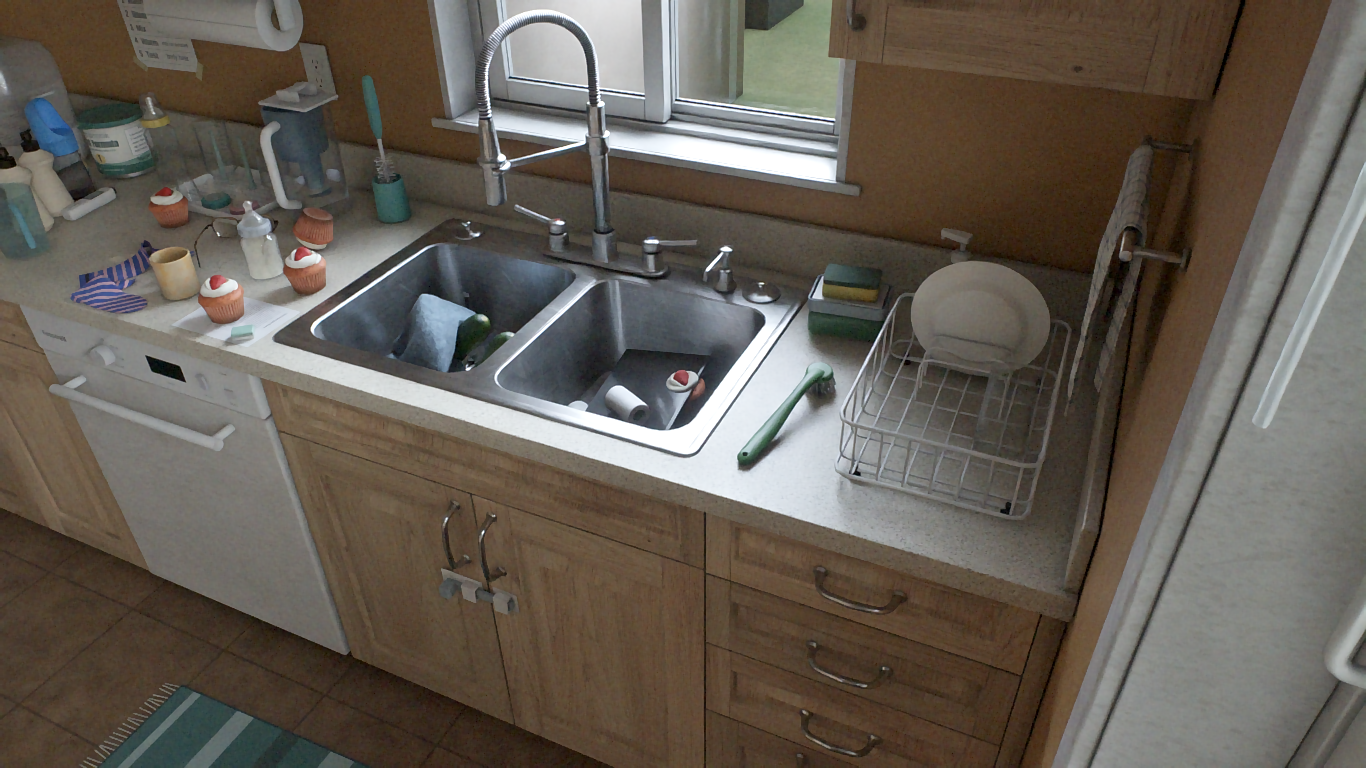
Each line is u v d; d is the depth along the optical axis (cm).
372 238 190.9
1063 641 117.8
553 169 188.2
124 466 202.6
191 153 229.1
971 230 158.3
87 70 232.0
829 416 140.3
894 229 164.1
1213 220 78.0
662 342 177.9
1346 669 47.2
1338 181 40.5
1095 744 65.3
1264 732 57.9
